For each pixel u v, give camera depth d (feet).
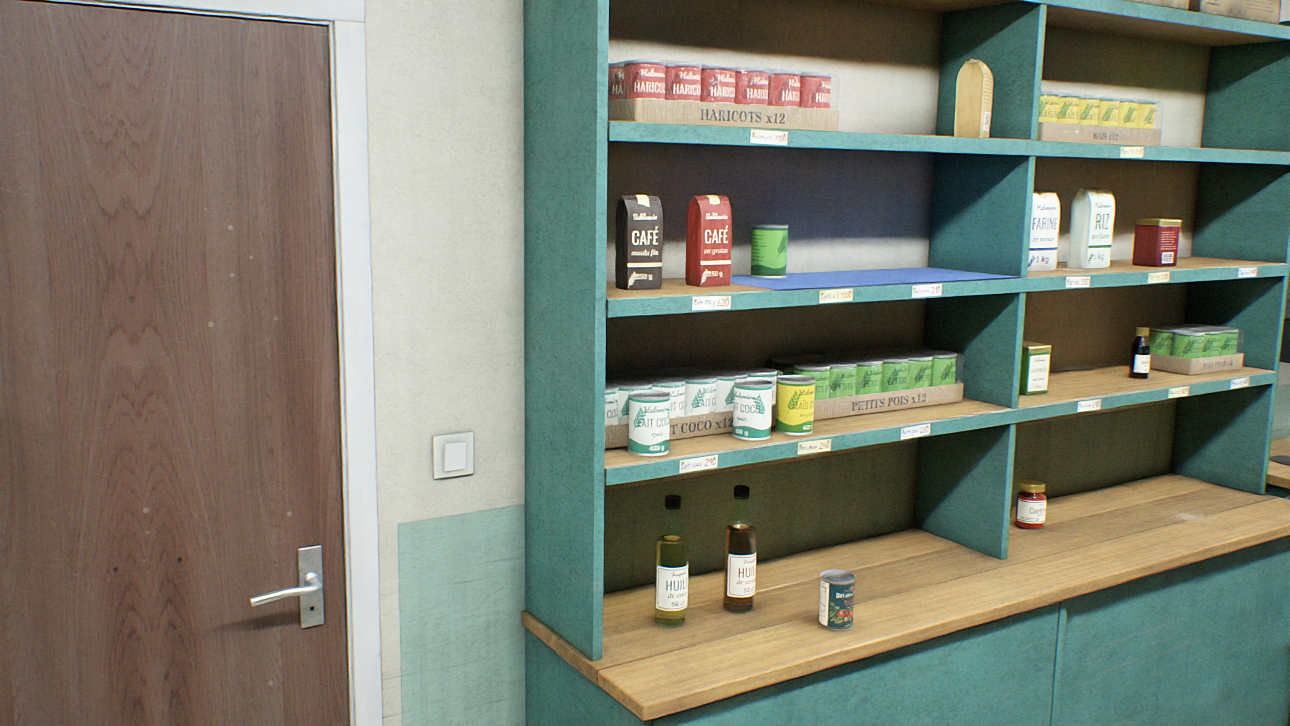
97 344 5.753
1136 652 8.724
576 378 6.454
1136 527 9.274
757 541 8.310
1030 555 8.534
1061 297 9.783
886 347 8.733
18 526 5.683
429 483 6.825
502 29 6.641
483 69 6.614
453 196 6.632
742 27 7.558
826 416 7.740
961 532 8.739
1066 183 9.592
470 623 7.116
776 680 6.511
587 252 6.229
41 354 5.623
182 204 5.871
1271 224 10.028
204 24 5.799
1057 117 8.476
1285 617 9.906
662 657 6.615
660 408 6.620
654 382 7.033
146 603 6.074
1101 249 9.042
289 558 6.463
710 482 7.989
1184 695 9.196
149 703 6.162
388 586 6.782
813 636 6.954
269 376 6.247
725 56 7.520
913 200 8.653
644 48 7.177
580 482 6.508
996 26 8.087
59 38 5.460
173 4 5.670
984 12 8.170
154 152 5.762
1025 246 8.045
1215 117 10.395
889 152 8.444
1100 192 8.982
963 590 7.778
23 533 5.700
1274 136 9.948
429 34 6.408
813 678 6.777
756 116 6.868
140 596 6.052
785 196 7.973
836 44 8.015
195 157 5.871
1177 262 9.835
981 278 7.853
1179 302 10.740
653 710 6.053
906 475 9.062
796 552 8.527
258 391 6.226
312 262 6.280
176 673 6.216
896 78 8.371
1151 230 9.209
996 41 8.097
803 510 8.512
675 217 7.497
